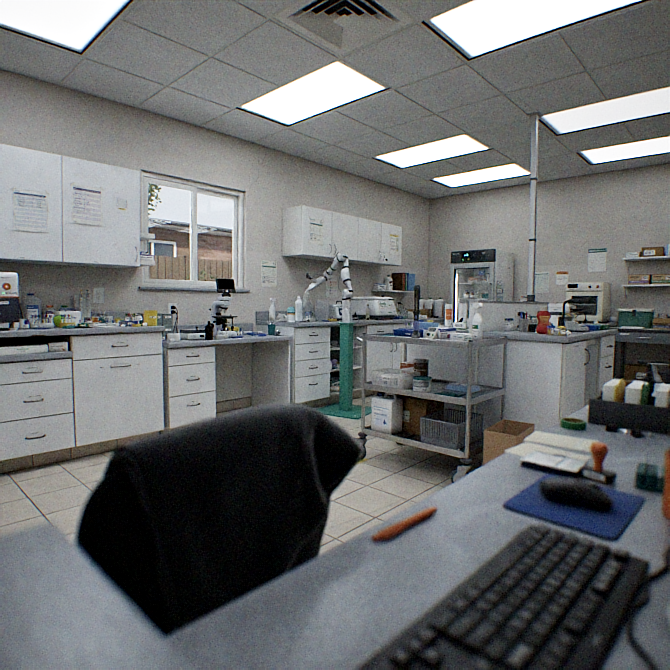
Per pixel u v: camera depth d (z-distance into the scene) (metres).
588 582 0.508
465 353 3.332
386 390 3.056
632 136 4.304
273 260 5.014
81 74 3.225
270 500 0.628
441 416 3.146
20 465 2.916
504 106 3.751
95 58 3.010
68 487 2.664
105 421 3.207
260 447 0.615
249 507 0.600
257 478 0.610
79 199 3.260
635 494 0.782
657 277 5.031
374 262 5.780
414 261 6.989
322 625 0.460
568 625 0.427
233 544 0.579
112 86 3.427
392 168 5.590
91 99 3.566
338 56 3.031
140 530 0.501
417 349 3.608
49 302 3.444
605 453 0.834
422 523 0.685
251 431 0.612
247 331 4.552
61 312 3.227
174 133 4.100
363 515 2.382
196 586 0.528
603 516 0.692
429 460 3.242
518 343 3.051
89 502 0.478
